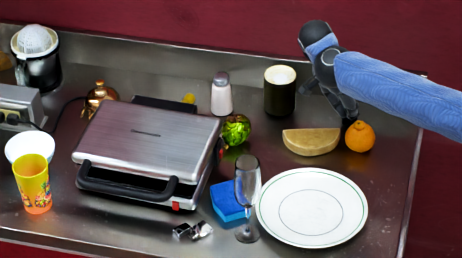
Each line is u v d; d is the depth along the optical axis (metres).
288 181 2.325
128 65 2.675
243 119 2.412
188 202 2.262
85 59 2.705
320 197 2.293
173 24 2.569
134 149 2.273
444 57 2.407
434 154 2.617
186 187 2.279
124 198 2.340
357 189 2.280
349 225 2.218
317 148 2.383
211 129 2.305
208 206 2.304
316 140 2.398
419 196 2.731
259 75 2.571
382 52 2.446
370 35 2.423
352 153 2.400
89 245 2.251
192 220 2.275
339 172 2.357
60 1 2.625
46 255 2.359
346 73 2.113
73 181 2.392
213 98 2.498
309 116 2.506
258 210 2.253
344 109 2.365
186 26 2.561
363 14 2.388
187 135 2.295
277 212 2.267
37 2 2.650
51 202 2.333
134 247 2.228
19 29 2.700
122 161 2.249
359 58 2.112
